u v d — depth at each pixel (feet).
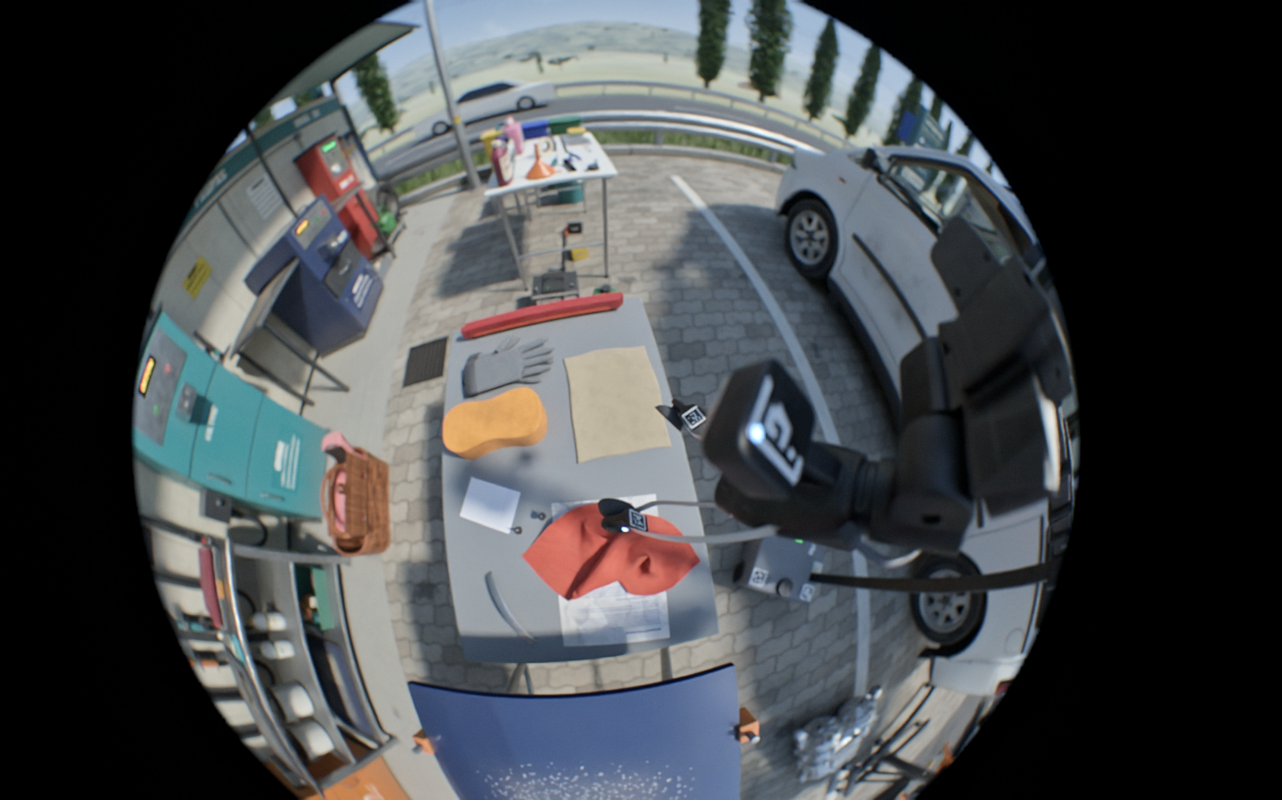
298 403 4.292
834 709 2.396
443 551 3.645
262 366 3.034
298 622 1.881
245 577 1.818
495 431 1.833
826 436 4.088
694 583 1.684
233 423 1.756
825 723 2.013
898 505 0.245
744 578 3.097
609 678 3.047
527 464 1.970
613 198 6.507
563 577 1.714
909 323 2.753
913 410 0.270
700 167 7.714
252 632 1.381
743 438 0.329
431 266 5.780
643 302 5.011
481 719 0.879
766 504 0.488
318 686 1.555
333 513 3.182
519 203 6.102
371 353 4.926
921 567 2.790
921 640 2.461
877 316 3.464
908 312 2.682
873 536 0.314
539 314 2.244
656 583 1.688
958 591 0.740
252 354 2.675
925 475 0.203
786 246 5.455
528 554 1.765
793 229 4.993
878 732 1.742
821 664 2.822
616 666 3.111
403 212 7.290
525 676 2.212
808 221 4.594
